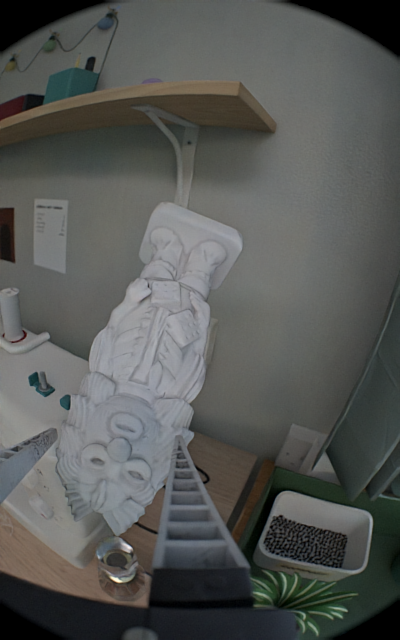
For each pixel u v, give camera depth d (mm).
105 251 566
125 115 355
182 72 373
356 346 436
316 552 363
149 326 201
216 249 269
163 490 486
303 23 254
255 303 483
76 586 286
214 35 319
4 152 592
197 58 352
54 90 368
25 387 254
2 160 604
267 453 585
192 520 91
